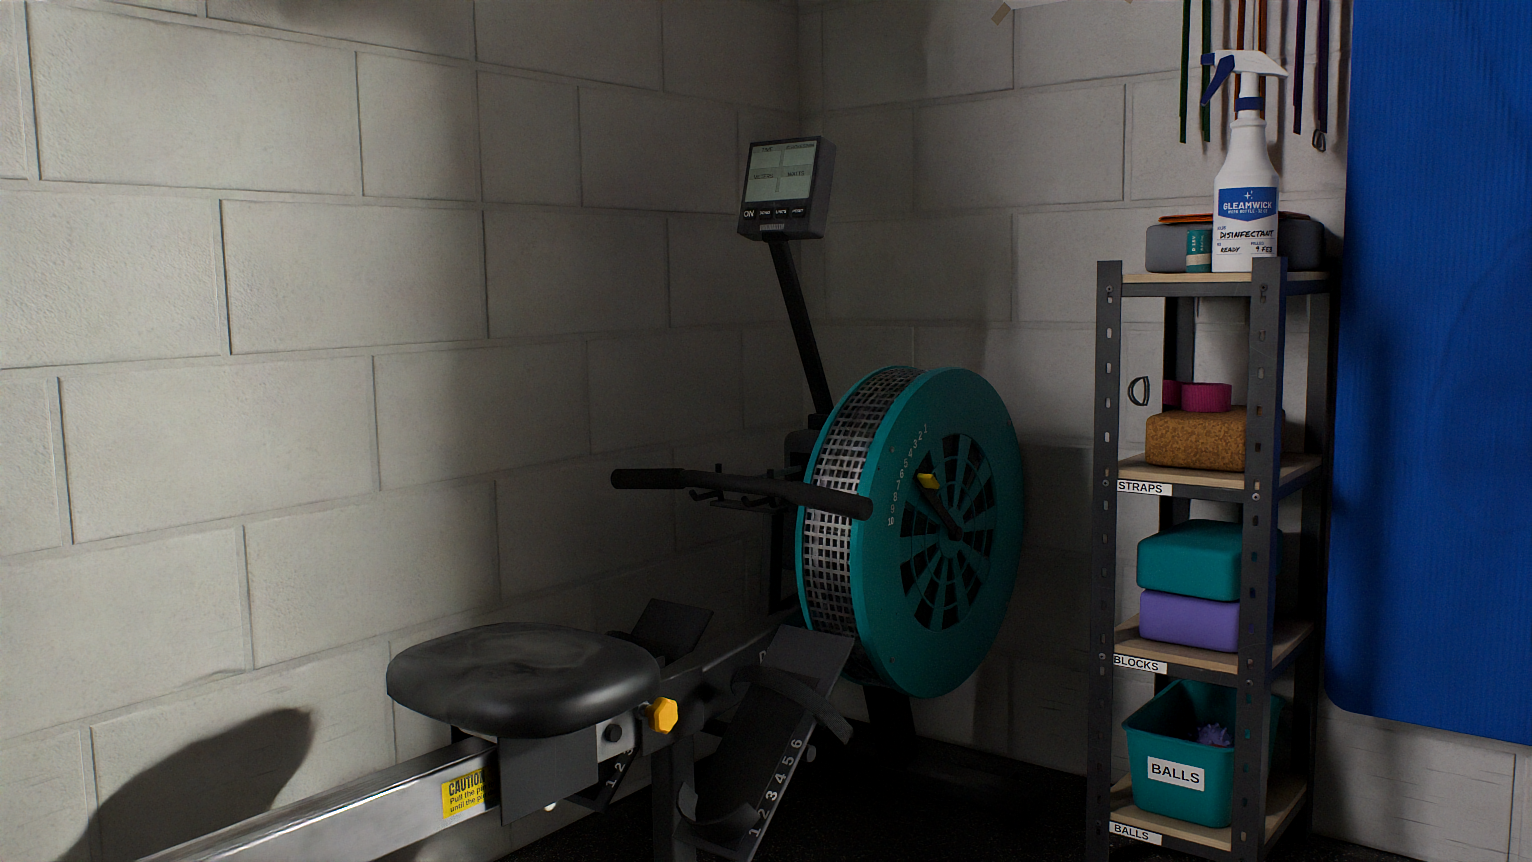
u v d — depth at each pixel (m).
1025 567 2.194
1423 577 1.723
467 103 1.750
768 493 1.752
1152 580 1.764
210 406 1.476
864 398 1.813
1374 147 1.700
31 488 1.321
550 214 1.891
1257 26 1.853
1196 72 1.917
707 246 2.192
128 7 1.371
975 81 2.148
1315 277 1.729
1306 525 1.880
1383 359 1.723
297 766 1.602
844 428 1.778
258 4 1.490
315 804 1.200
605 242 1.989
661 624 1.805
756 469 2.353
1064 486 2.130
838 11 2.306
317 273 1.578
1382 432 1.735
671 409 2.146
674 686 1.569
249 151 1.494
